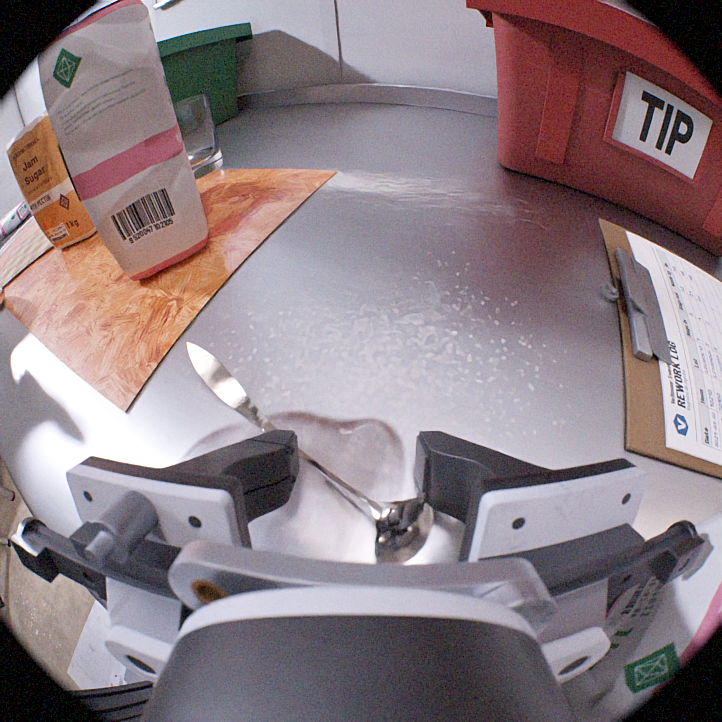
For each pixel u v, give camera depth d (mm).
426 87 455
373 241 229
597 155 236
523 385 157
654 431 129
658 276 196
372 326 184
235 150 393
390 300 194
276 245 235
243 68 525
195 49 359
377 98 502
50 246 308
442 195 268
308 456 131
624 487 55
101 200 156
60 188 228
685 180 190
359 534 123
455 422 148
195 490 56
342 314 190
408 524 104
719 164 147
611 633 66
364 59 459
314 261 220
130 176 158
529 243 224
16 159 172
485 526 54
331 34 424
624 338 164
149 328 194
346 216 252
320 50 461
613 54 138
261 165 340
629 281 172
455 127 401
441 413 151
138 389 166
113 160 144
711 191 177
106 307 213
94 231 295
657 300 179
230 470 91
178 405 161
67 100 94
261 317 193
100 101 111
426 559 115
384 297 196
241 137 435
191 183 196
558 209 257
